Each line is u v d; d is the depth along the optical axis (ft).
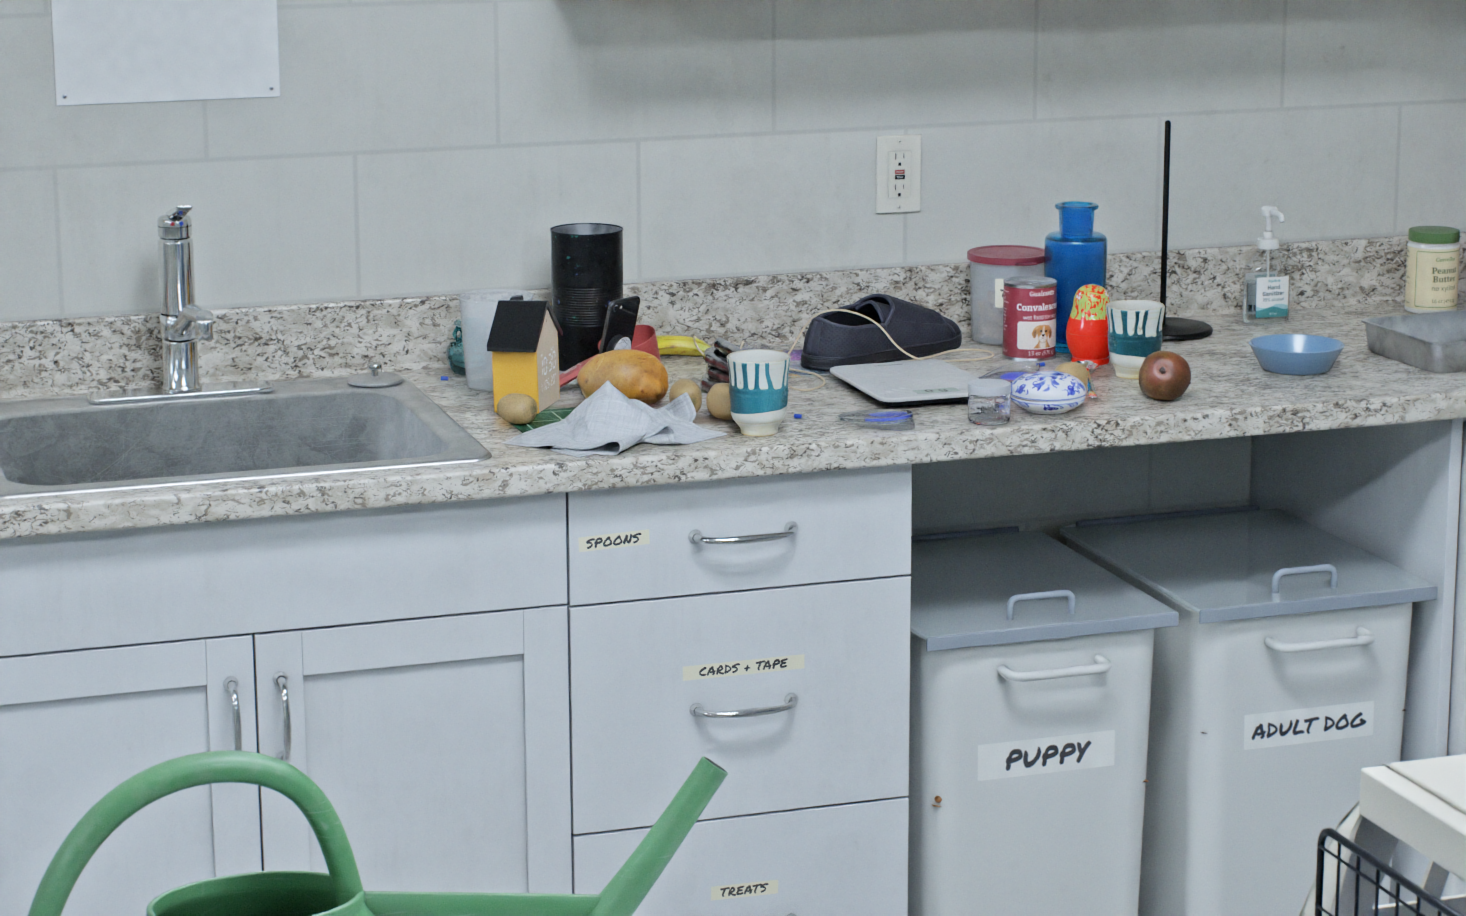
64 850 6.362
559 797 13.322
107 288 14.243
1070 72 15.519
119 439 13.910
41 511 12.250
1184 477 16.200
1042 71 15.470
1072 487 16.008
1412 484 14.774
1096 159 15.663
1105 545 15.260
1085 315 14.671
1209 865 14.593
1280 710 14.497
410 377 14.516
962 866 14.156
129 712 12.678
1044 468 15.935
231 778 6.422
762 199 15.149
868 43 15.152
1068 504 16.021
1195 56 15.715
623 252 14.983
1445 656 14.660
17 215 14.047
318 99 14.365
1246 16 15.758
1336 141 16.067
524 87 14.659
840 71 15.137
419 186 14.600
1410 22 16.057
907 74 15.249
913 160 15.335
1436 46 16.134
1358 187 16.164
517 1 14.562
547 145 14.753
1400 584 14.584
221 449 14.061
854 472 13.437
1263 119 15.909
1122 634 14.138
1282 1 15.803
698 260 15.111
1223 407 13.876
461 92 14.569
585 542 13.114
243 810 12.890
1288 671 14.462
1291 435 15.858
